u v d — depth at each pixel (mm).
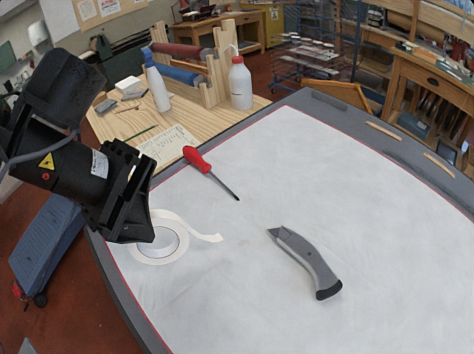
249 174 487
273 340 282
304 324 291
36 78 117
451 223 339
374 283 309
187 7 2512
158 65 871
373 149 498
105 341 1023
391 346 237
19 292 1018
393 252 335
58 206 1515
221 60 670
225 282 348
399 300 280
